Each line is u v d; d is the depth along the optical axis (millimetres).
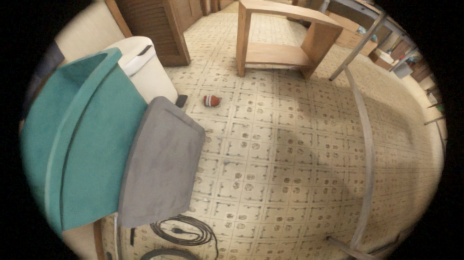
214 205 563
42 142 183
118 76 215
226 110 734
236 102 754
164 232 497
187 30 1109
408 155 647
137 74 392
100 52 176
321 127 712
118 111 248
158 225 509
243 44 558
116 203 250
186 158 540
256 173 620
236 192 587
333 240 424
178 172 490
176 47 682
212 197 577
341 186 590
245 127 701
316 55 651
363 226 328
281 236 503
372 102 815
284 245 482
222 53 923
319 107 761
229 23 1177
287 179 610
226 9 1450
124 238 454
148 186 344
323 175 615
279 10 361
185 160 533
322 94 801
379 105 811
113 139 248
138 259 405
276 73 851
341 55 1039
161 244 467
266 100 764
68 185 124
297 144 673
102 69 158
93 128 185
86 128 168
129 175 279
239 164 634
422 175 565
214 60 888
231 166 630
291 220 535
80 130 155
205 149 657
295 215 544
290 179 610
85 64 193
